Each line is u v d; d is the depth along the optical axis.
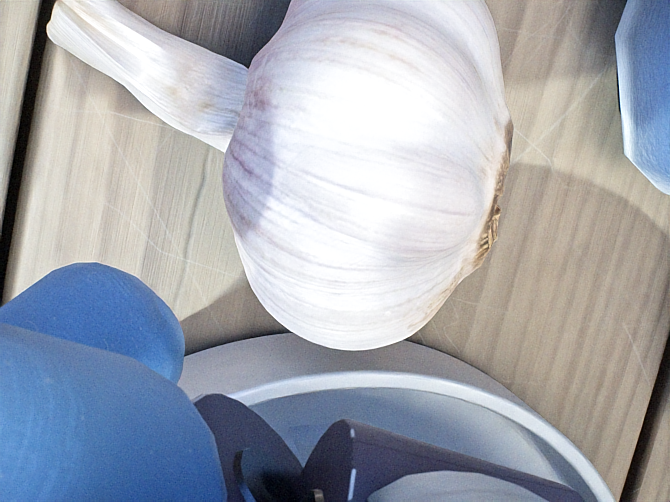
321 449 0.090
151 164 0.202
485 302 0.231
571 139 0.227
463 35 0.170
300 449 0.219
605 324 0.242
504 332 0.234
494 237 0.190
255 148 0.167
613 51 0.225
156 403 0.078
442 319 0.229
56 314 0.134
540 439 0.232
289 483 0.090
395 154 0.158
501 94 0.177
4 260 0.212
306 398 0.218
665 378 0.254
